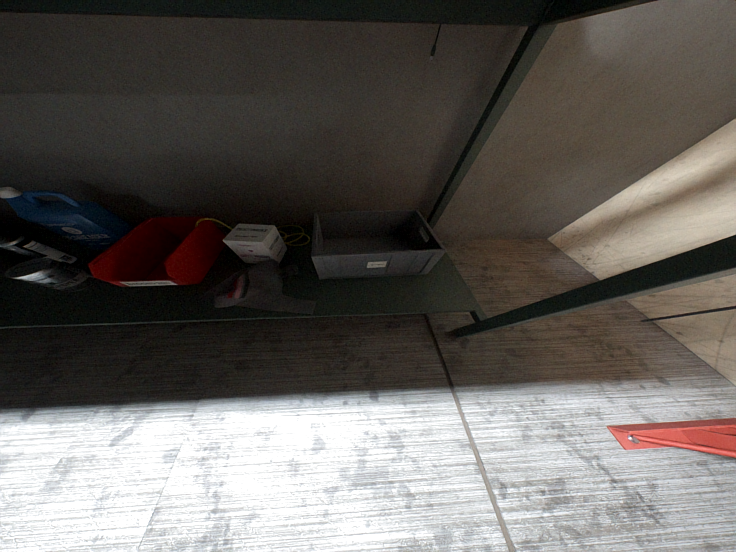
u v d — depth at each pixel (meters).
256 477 0.440
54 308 0.554
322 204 0.798
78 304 0.564
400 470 0.451
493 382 0.583
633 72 0.462
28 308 0.553
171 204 0.765
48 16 0.356
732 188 0.573
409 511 0.408
